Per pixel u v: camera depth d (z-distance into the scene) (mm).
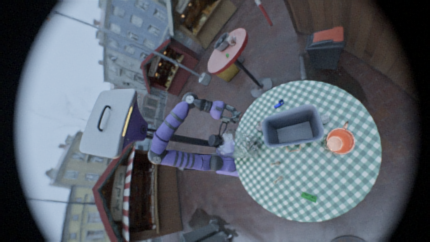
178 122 421
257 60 1931
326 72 921
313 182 295
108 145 272
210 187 2244
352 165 205
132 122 359
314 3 574
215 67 1141
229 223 1585
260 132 539
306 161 336
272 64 1625
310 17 787
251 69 2025
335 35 532
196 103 408
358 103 211
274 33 1654
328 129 292
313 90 354
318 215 241
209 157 617
